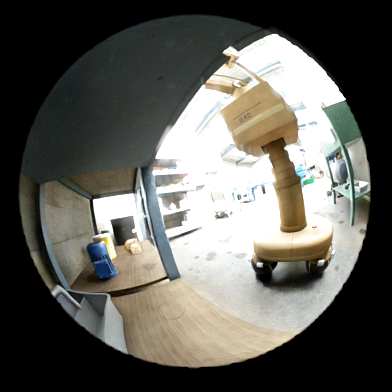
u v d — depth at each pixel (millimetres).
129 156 291
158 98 136
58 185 303
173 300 225
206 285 501
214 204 2835
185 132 7708
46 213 149
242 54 1696
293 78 552
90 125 116
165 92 127
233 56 346
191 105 5300
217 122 7380
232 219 2134
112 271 361
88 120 102
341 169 401
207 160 3074
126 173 710
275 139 404
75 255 330
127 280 330
